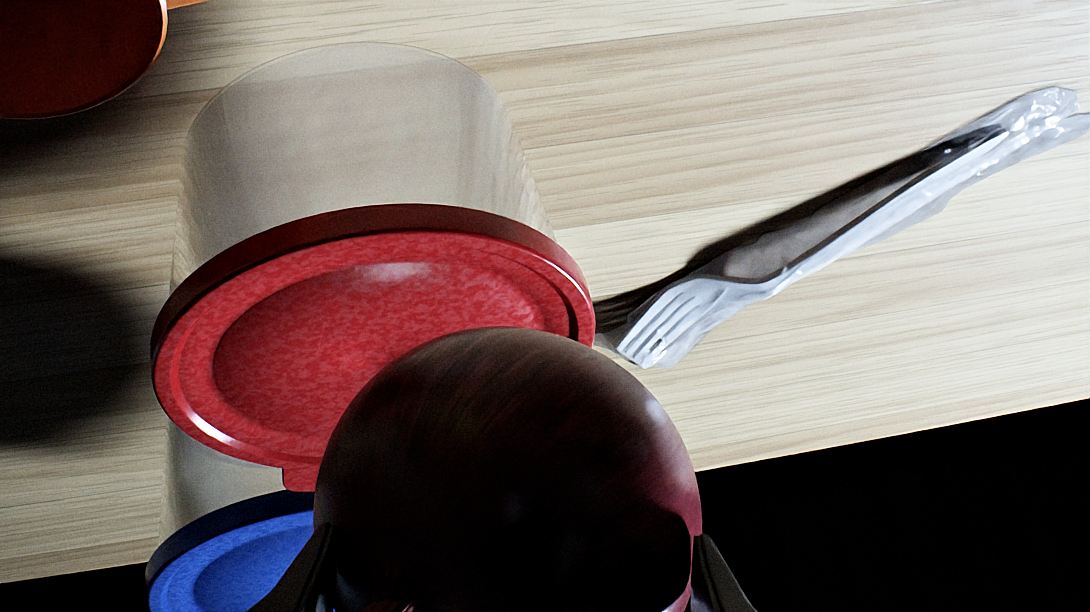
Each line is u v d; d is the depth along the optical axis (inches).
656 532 10.58
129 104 15.93
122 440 21.18
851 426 26.17
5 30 13.96
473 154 17.93
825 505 83.70
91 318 18.74
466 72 16.77
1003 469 85.76
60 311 18.48
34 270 17.74
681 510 10.87
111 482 22.03
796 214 20.52
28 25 14.09
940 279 22.84
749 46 17.54
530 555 10.13
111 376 19.85
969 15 18.01
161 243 17.89
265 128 16.73
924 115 19.40
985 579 81.19
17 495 21.74
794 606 79.60
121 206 17.19
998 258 22.75
